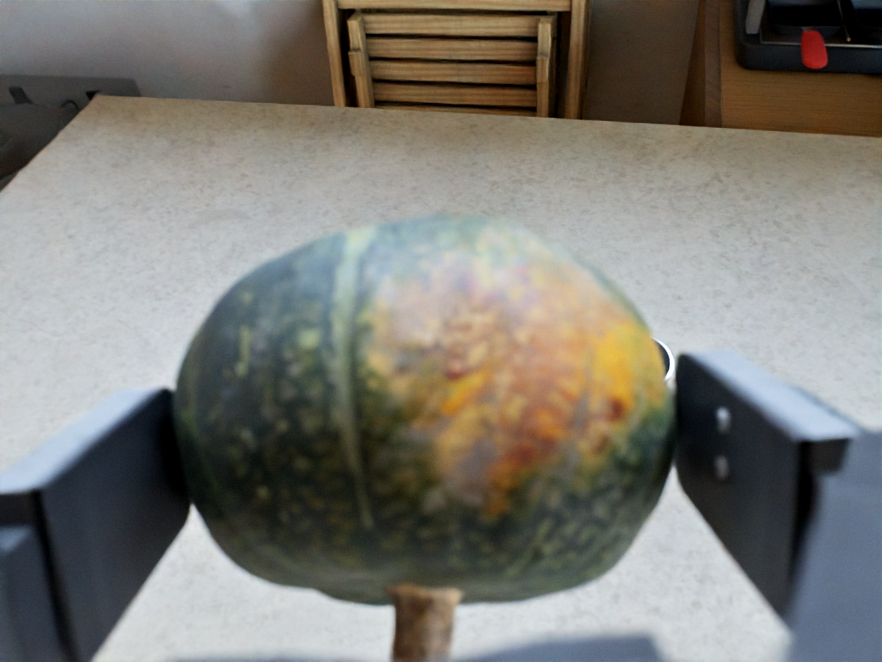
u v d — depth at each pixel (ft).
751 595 1.367
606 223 2.110
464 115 2.564
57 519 0.238
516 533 0.263
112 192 2.466
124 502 0.288
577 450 0.266
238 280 0.310
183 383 0.313
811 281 1.881
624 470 0.282
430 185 2.313
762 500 0.258
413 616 0.314
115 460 0.283
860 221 2.012
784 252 1.961
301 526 0.270
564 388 0.262
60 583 0.239
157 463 0.323
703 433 0.315
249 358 0.275
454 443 0.250
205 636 1.418
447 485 0.252
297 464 0.260
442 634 0.311
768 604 0.258
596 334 0.279
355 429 0.255
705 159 2.264
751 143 2.296
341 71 4.041
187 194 2.413
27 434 1.800
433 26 3.791
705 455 0.315
